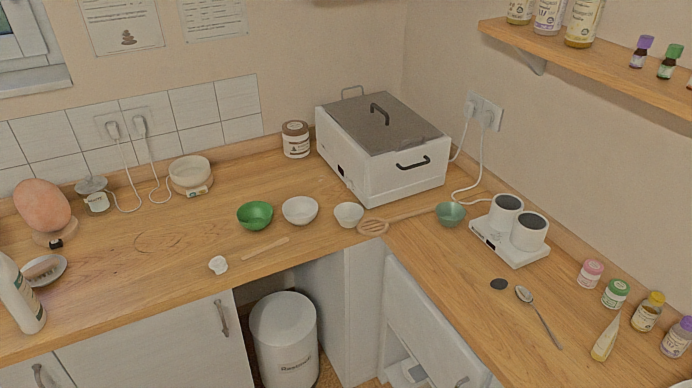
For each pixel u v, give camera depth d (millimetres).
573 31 973
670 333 997
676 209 993
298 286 2160
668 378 977
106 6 1265
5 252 1303
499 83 1370
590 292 1169
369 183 1371
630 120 1032
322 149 1652
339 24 1610
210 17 1402
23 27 1290
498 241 1280
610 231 1161
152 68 1411
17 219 1421
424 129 1446
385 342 1729
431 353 1309
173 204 1475
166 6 1335
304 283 2025
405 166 1400
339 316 1652
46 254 1296
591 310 1123
